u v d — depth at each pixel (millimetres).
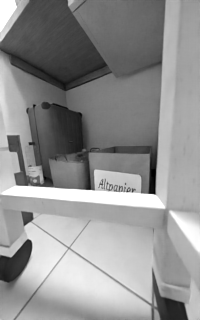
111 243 289
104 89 830
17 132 687
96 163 428
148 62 604
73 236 317
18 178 343
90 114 934
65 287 208
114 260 249
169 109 114
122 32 423
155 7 347
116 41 461
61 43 574
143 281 210
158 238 151
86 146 1017
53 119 632
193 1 89
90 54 660
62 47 599
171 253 133
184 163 112
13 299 196
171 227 117
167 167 120
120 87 766
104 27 400
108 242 293
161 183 137
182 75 100
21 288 210
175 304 141
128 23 391
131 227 337
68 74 848
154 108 680
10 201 184
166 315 142
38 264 249
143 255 256
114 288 203
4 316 177
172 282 140
